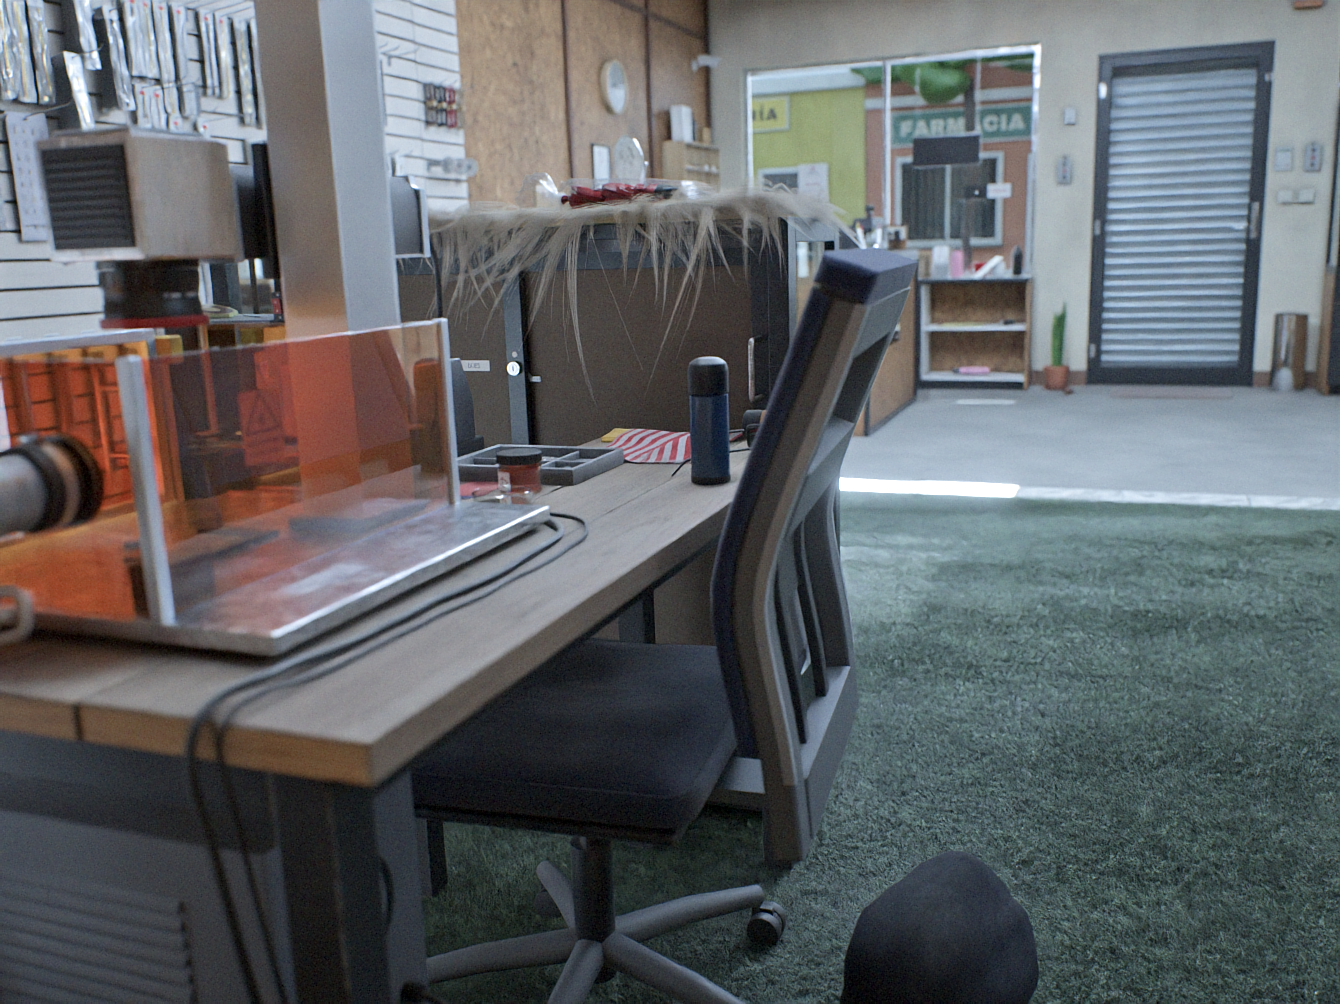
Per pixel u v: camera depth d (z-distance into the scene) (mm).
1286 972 1626
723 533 1152
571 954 1514
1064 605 3262
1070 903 1797
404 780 1078
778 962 1677
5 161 3215
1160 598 3296
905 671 2797
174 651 910
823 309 1080
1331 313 7051
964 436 6139
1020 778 2236
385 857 1055
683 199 1891
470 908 1855
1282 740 2347
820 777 1307
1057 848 1976
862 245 6069
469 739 1348
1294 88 7242
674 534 1228
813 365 1093
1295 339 7319
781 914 1740
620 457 1635
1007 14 7725
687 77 8130
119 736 804
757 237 1870
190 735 756
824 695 1462
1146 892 1835
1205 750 2329
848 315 1075
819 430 1103
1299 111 7257
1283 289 7487
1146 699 2573
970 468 5278
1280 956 1650
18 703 830
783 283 1869
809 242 2180
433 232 2035
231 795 767
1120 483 4853
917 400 7582
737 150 8540
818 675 1458
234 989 945
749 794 1402
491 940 1766
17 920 1020
